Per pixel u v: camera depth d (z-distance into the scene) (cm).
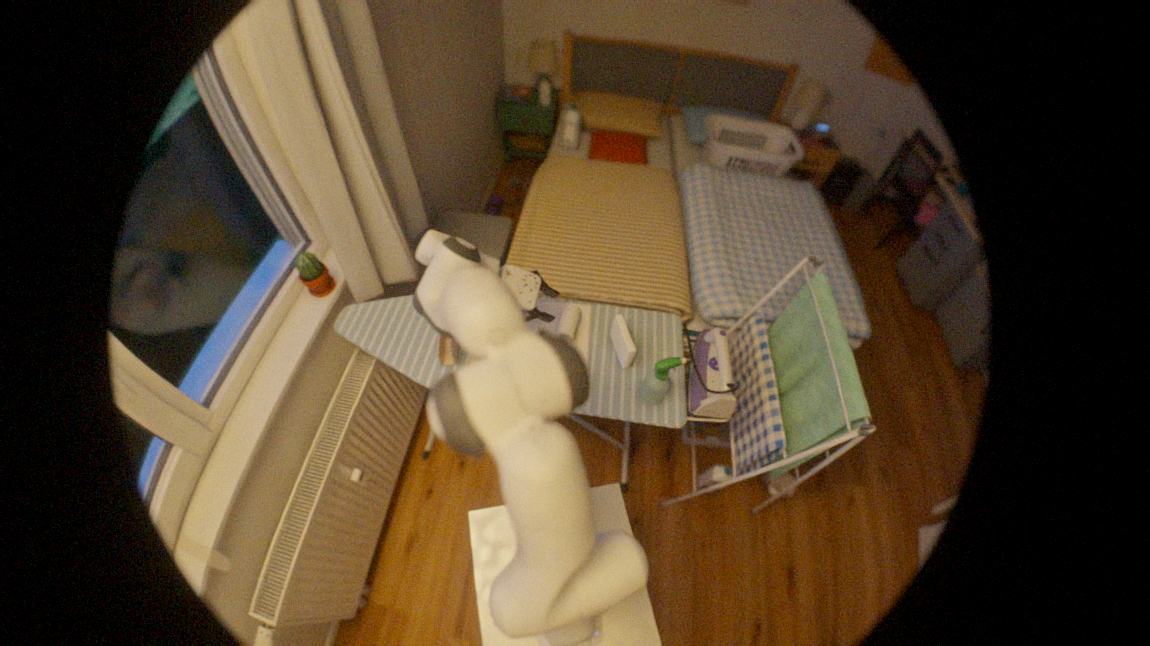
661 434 188.6
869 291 246.0
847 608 141.7
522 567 50.3
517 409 46.3
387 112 108.7
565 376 48.4
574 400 49.5
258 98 86.9
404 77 141.6
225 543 83.0
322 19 68.3
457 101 199.7
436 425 46.4
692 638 139.6
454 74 188.9
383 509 149.8
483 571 85.7
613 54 249.7
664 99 269.8
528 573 49.4
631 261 169.6
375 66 97.4
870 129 261.5
